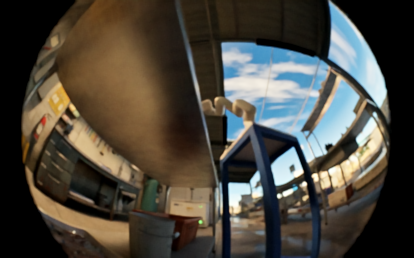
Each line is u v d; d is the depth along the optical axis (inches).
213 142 161.94
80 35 3.87
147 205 95.80
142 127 18.37
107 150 75.54
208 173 35.10
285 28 44.26
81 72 8.35
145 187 109.66
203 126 18.00
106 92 12.18
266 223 9.54
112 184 62.03
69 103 36.67
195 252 17.24
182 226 20.46
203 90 102.59
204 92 105.09
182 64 10.49
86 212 29.73
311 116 41.55
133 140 21.72
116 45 7.50
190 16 51.36
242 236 54.73
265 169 13.24
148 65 10.23
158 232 12.17
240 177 352.03
